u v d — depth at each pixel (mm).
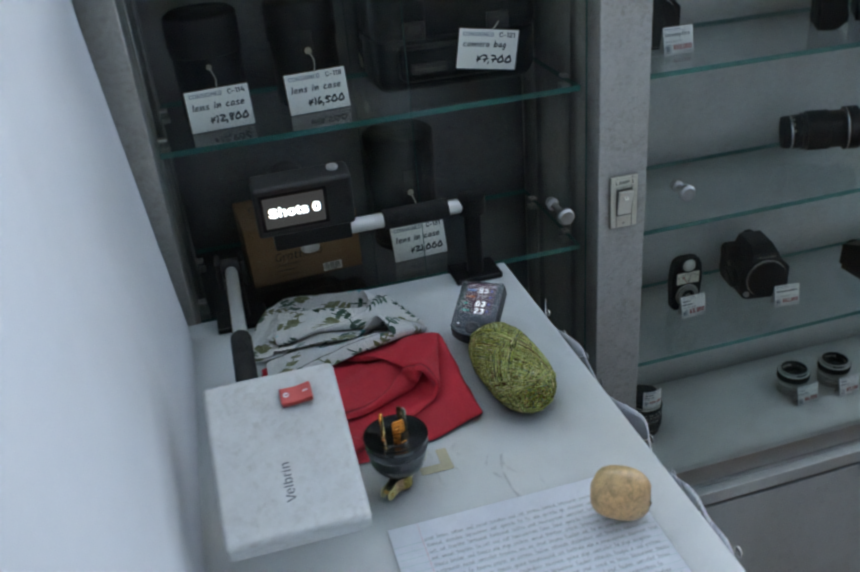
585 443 784
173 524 618
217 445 665
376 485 757
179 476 691
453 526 704
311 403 693
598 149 1188
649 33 1125
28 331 419
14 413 368
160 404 698
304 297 1063
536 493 730
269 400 694
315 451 663
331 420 682
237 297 913
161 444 657
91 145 714
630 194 1216
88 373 507
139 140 1012
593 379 870
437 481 756
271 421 681
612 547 670
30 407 391
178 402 785
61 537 382
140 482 557
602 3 1088
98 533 437
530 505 718
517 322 977
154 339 755
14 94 514
